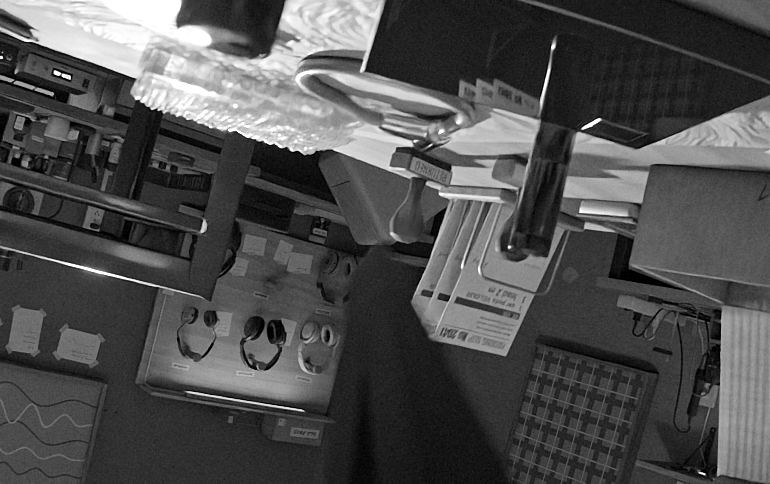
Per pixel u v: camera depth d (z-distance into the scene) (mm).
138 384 2953
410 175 737
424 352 113
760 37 290
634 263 534
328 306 3380
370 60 407
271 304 3225
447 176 749
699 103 337
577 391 3080
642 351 2972
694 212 508
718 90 314
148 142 1800
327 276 3364
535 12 291
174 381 3014
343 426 121
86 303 2824
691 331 2831
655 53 296
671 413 2810
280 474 3357
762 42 289
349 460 117
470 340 870
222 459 3194
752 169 482
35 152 2326
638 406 2846
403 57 388
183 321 3015
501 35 324
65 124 2160
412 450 100
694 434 2716
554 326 3326
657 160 530
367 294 124
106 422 2901
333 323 3402
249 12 176
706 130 431
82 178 2775
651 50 295
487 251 813
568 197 756
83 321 2823
